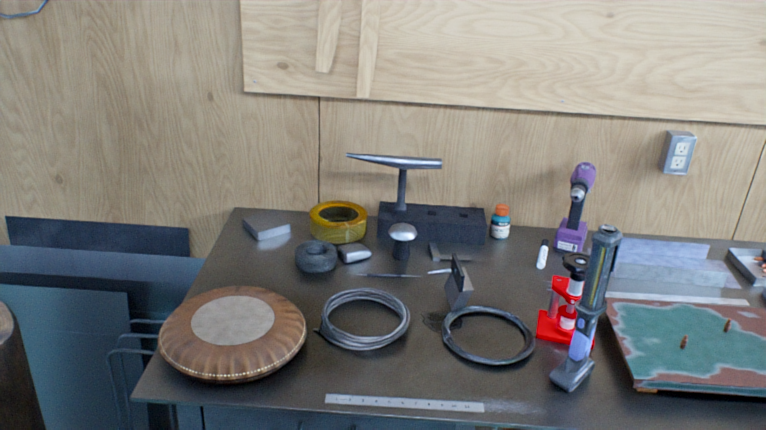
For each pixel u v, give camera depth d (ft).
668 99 5.675
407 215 6.007
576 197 5.466
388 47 5.574
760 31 5.382
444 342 4.720
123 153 6.207
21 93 5.976
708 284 5.567
